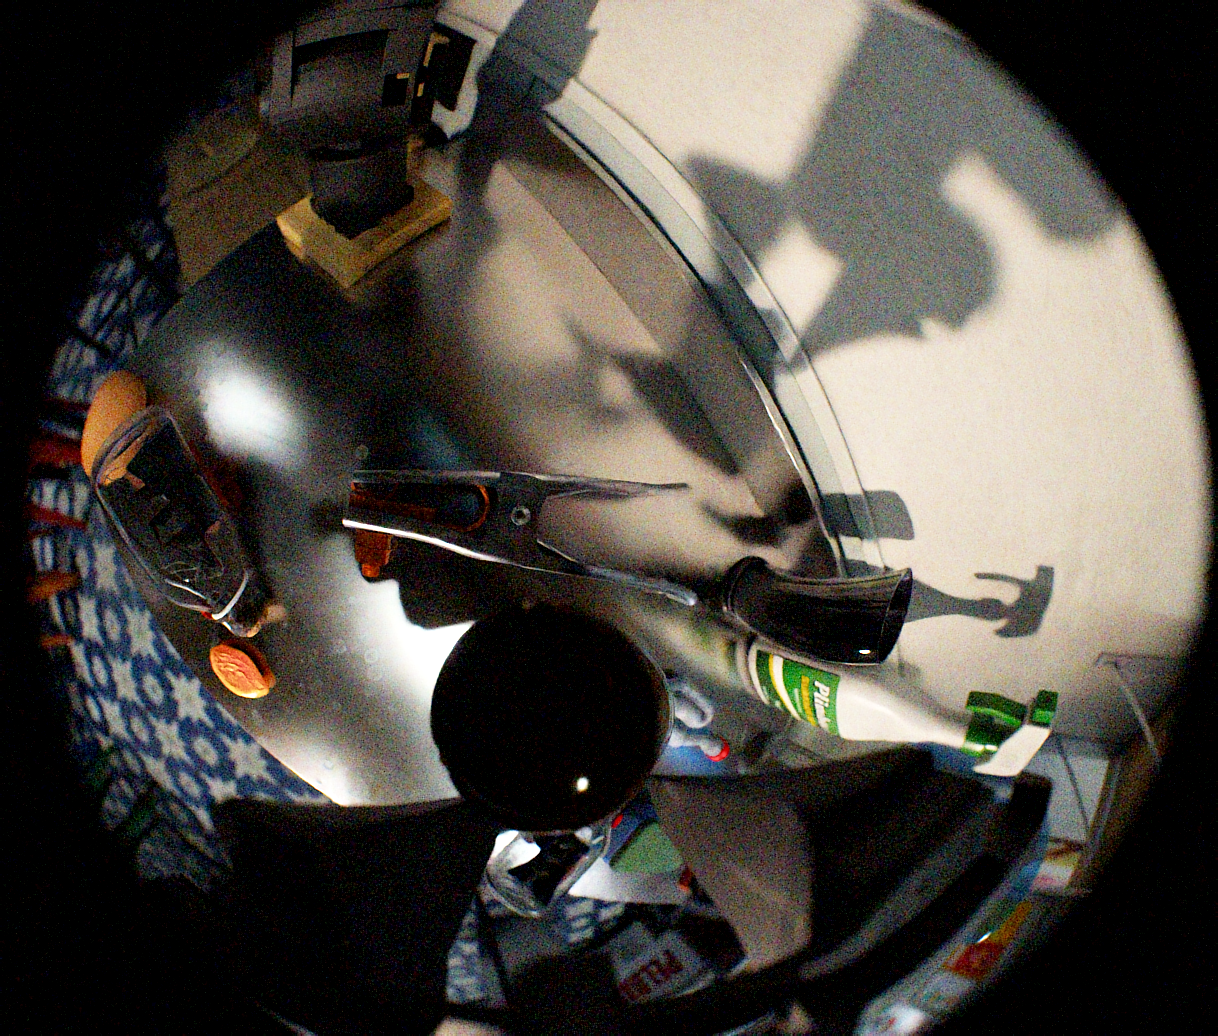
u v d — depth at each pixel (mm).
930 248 86
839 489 242
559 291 206
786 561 325
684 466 258
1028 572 133
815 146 84
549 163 158
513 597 197
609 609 228
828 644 177
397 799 153
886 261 110
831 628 178
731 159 117
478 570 187
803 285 155
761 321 192
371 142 72
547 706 78
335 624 146
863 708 195
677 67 76
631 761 71
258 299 106
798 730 344
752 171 117
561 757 72
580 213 185
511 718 77
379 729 154
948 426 143
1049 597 120
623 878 240
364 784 143
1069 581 100
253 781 521
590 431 220
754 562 287
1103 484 59
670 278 191
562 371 209
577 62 88
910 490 193
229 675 101
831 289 145
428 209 141
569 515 214
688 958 869
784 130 86
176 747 340
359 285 141
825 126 71
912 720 165
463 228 169
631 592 236
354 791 139
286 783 596
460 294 174
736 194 135
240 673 106
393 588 163
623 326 231
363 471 137
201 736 432
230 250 246
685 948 938
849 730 213
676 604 256
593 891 223
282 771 599
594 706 78
